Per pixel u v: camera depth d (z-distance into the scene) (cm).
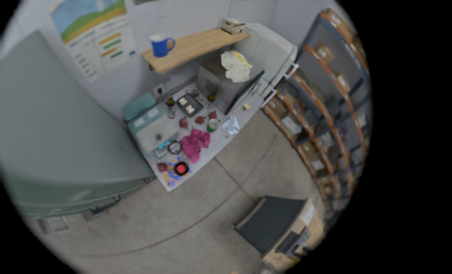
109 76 51.5
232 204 117.8
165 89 92.6
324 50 44.9
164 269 50.2
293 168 128.7
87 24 26.1
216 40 60.3
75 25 22.6
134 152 70.9
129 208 116.2
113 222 98.6
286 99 134.2
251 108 94.0
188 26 58.4
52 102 17.1
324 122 94.8
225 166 149.0
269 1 72.0
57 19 14.7
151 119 57.6
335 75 44.5
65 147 16.2
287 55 57.7
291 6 62.9
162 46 44.8
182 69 87.3
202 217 111.3
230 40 61.6
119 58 48.3
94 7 22.7
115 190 42.7
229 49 108.1
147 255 69.0
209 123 85.0
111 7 27.4
